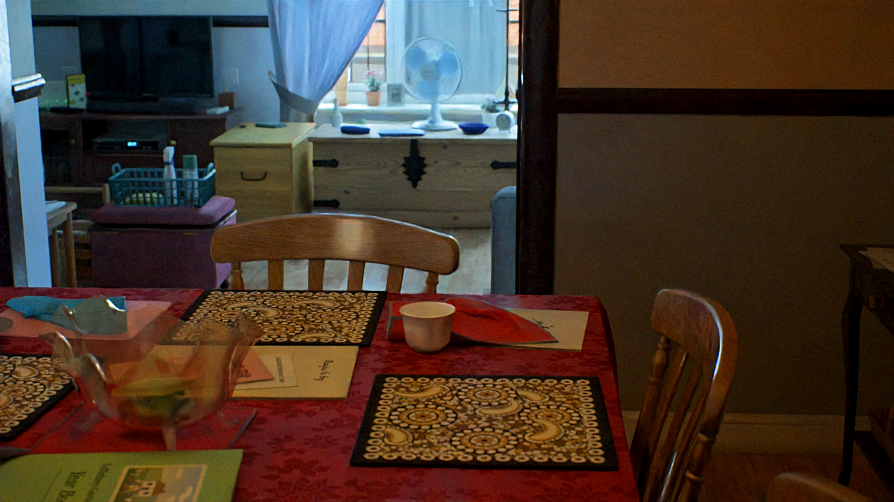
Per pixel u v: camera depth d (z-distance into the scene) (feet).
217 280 15.769
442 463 4.871
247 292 7.303
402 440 5.102
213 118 21.408
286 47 22.275
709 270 11.026
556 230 11.022
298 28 21.974
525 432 5.187
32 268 11.931
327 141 20.258
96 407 5.467
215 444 5.059
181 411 5.420
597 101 10.684
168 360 6.070
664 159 10.824
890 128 10.653
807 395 11.236
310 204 21.517
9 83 11.242
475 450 5.001
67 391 5.666
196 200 15.983
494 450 5.001
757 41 10.551
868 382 11.176
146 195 16.280
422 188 20.412
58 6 22.658
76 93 22.121
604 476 4.785
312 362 6.064
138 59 22.197
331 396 5.600
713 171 10.824
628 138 10.801
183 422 5.294
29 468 4.695
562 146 10.849
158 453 4.835
